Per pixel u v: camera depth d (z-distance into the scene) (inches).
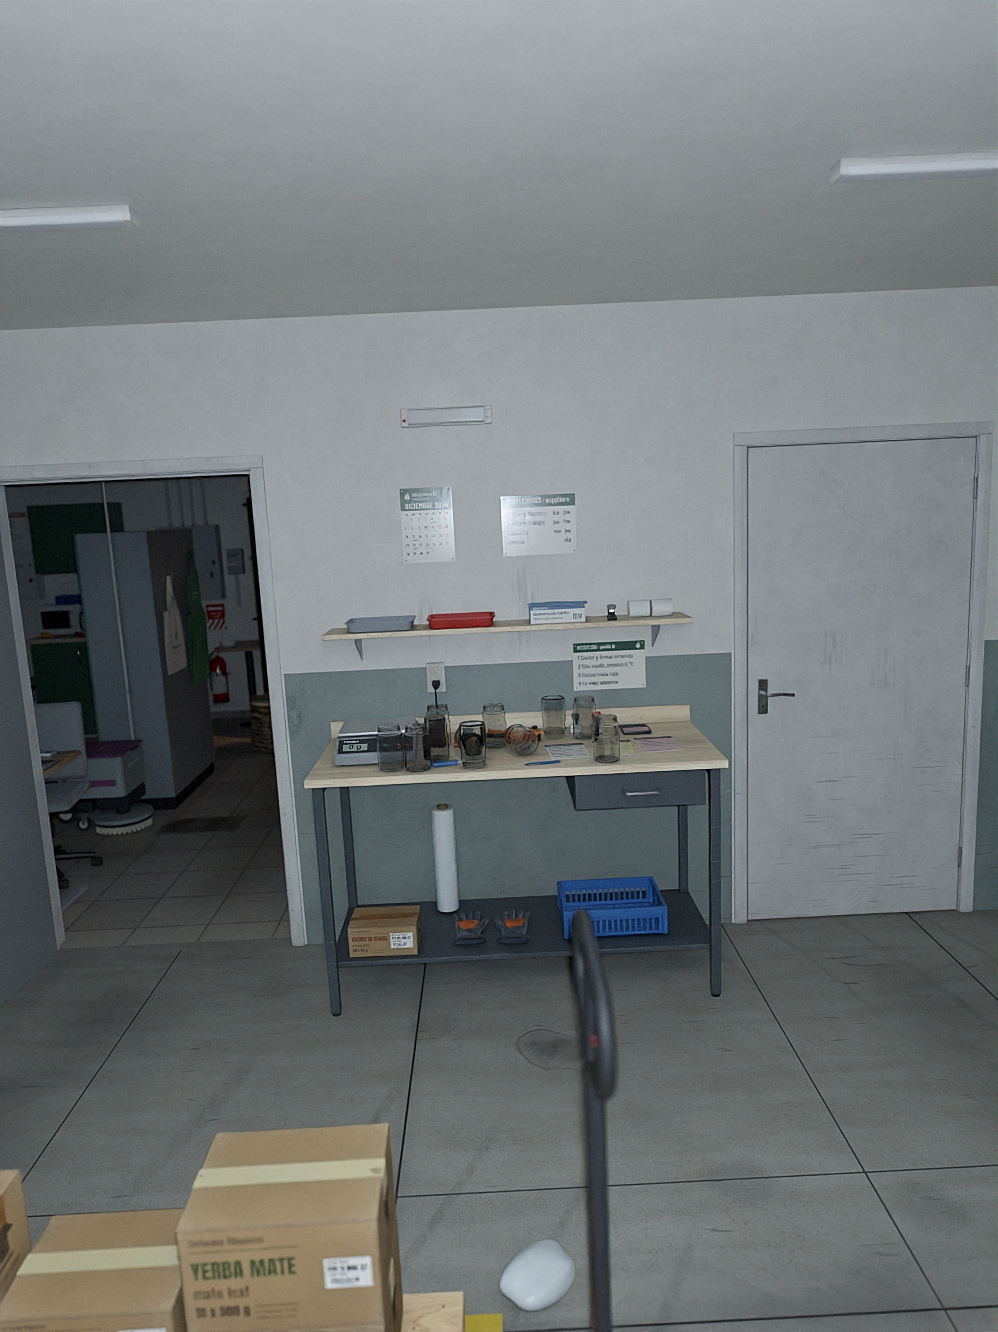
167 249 101.67
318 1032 128.78
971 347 140.99
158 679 226.84
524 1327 80.81
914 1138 102.15
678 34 60.14
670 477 143.57
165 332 138.66
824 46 62.66
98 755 209.61
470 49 60.83
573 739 141.09
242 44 58.85
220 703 331.13
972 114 75.20
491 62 62.73
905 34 61.53
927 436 142.77
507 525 144.28
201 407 140.60
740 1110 108.19
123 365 139.37
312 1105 112.79
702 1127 105.55
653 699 149.52
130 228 93.96
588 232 102.64
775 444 142.97
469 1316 82.14
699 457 143.12
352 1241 64.26
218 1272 64.34
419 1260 88.60
